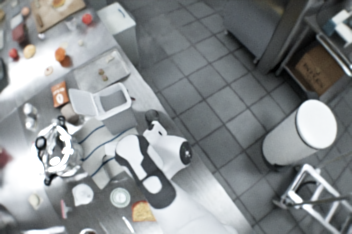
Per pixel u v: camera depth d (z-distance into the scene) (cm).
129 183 104.4
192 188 104.7
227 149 194.7
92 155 108.8
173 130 115.7
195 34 244.2
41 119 115.2
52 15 146.5
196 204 42.1
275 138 167.7
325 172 186.7
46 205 96.5
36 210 94.6
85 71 127.8
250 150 194.8
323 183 156.1
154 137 68.4
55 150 89.8
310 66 183.0
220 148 194.9
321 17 149.5
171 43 237.7
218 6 266.3
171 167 59.5
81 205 98.5
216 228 36.3
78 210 97.3
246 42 219.1
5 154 105.1
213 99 213.0
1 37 142.6
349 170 186.9
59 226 92.8
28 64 130.5
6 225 77.6
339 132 203.8
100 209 98.5
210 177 107.0
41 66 129.7
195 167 108.7
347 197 86.9
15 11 145.4
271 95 217.3
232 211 100.5
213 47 237.6
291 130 141.4
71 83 124.8
